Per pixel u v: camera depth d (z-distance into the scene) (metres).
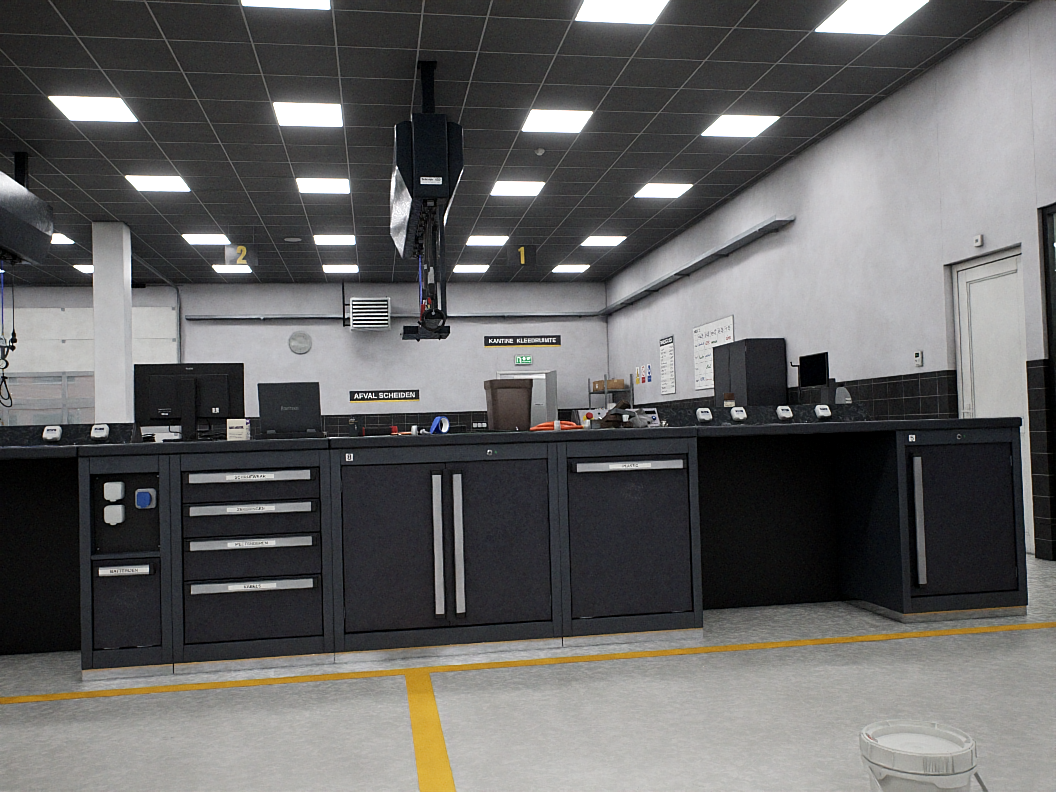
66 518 4.528
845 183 9.003
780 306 10.501
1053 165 6.264
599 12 6.394
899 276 8.122
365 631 4.154
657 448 4.373
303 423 4.704
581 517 4.312
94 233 12.005
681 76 7.633
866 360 8.699
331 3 6.151
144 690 3.750
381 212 12.014
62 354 16.493
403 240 8.745
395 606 4.157
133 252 13.718
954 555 4.619
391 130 8.775
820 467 5.188
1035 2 6.395
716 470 5.087
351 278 17.020
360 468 4.153
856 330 8.866
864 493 4.887
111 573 3.925
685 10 6.419
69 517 4.530
